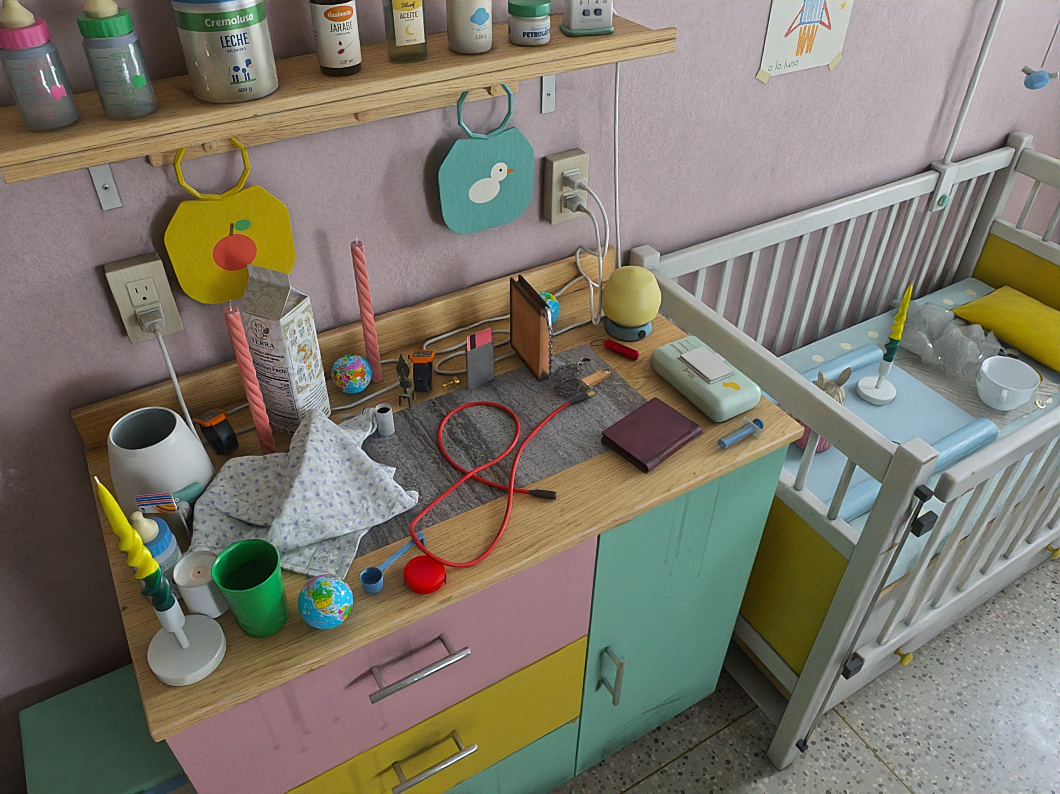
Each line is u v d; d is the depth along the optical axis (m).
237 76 0.873
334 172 1.144
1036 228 2.416
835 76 1.572
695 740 1.732
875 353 1.866
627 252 1.548
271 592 0.882
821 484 1.564
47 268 1.013
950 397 1.797
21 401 1.092
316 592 0.898
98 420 1.139
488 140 1.205
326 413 1.205
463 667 1.109
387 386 1.279
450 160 1.190
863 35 1.547
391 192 1.210
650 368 1.318
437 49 1.045
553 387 1.277
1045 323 1.929
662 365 1.273
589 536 1.057
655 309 1.341
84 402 1.142
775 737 1.645
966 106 1.796
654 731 1.748
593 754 1.553
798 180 1.694
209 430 1.168
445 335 1.379
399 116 1.147
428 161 1.213
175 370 1.189
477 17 0.998
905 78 1.688
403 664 1.027
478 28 1.007
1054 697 1.804
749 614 1.606
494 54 1.029
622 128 1.370
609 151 1.384
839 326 2.055
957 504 1.181
